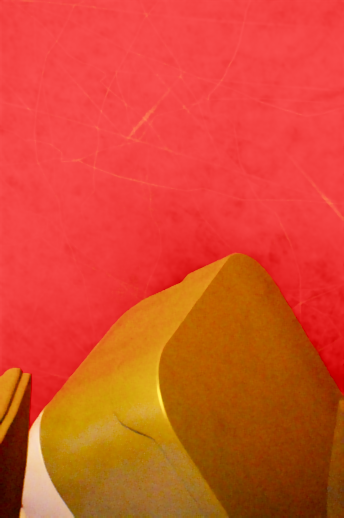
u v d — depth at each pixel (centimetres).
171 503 24.4
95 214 30.6
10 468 13.9
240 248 29.6
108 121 29.3
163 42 27.9
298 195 28.4
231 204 29.2
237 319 27.4
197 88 28.1
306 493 26.7
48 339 33.0
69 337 32.7
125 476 24.5
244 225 29.3
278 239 29.1
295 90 27.3
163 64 28.2
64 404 25.5
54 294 32.2
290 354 28.7
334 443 15.3
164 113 28.7
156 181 29.6
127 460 24.4
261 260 29.6
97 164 30.0
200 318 26.2
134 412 24.1
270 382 27.4
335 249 28.7
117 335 27.7
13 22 29.0
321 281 29.2
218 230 29.6
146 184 29.7
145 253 30.6
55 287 32.1
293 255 29.2
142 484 24.5
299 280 29.4
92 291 31.7
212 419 25.0
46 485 25.4
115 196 30.2
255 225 29.2
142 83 28.6
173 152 29.1
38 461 25.4
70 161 30.2
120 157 29.7
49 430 25.4
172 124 28.8
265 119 27.9
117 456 24.4
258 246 29.4
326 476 27.7
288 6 26.5
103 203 30.4
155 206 29.9
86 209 30.7
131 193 30.0
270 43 27.0
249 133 28.2
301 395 28.3
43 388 33.8
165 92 28.5
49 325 32.8
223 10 27.1
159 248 30.4
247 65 27.4
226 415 25.4
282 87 27.4
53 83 29.4
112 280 31.4
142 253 30.7
